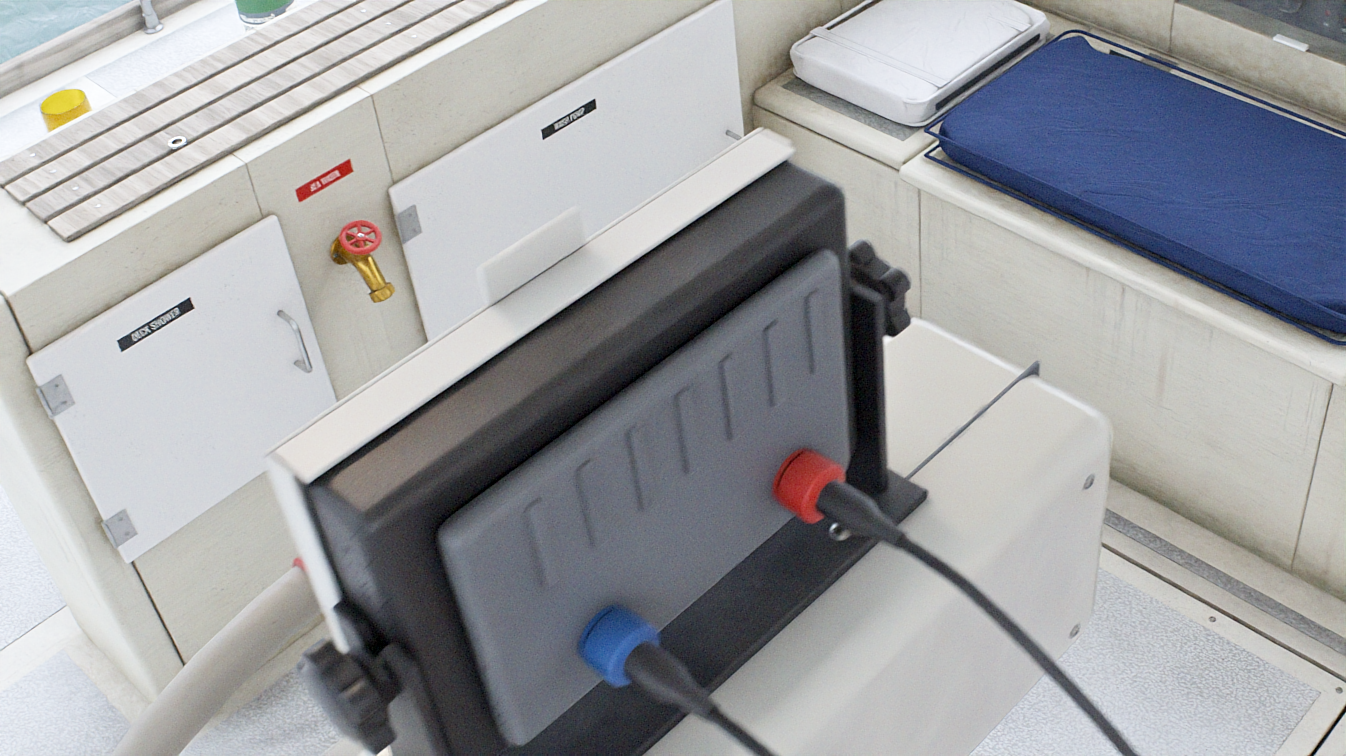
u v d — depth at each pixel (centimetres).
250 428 213.4
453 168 224.2
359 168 212.7
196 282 196.8
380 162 215.2
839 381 61.5
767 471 60.0
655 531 55.8
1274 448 233.9
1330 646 234.9
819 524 67.9
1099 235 237.8
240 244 200.0
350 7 226.8
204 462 209.2
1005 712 77.9
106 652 232.3
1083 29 286.1
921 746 71.2
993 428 73.0
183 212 192.9
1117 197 236.8
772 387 57.7
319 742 224.5
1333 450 226.2
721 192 58.2
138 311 191.5
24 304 179.9
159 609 214.6
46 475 191.6
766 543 67.1
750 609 64.4
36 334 182.8
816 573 65.8
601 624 54.6
